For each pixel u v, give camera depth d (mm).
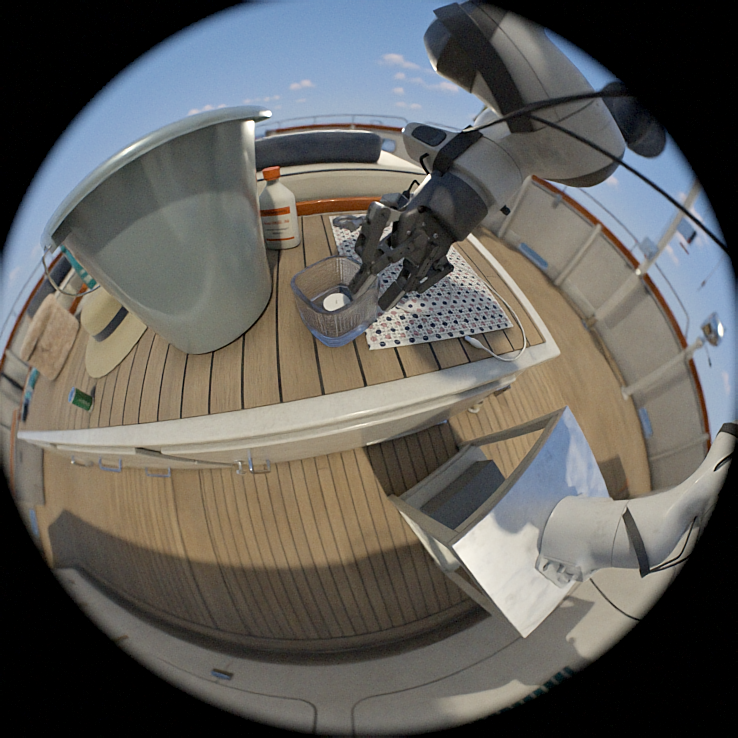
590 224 892
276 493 654
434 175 146
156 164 50
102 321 197
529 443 798
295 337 279
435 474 618
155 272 113
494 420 851
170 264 120
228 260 173
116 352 226
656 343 636
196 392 228
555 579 130
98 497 363
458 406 408
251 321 266
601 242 885
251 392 237
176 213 93
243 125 86
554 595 111
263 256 241
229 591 390
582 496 206
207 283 167
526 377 975
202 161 79
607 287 1025
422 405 323
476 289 357
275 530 581
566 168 63
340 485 695
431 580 507
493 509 224
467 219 156
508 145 93
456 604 429
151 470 578
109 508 371
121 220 58
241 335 274
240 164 116
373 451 766
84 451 172
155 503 507
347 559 553
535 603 115
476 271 392
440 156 126
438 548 478
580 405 910
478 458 630
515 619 105
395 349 281
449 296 338
